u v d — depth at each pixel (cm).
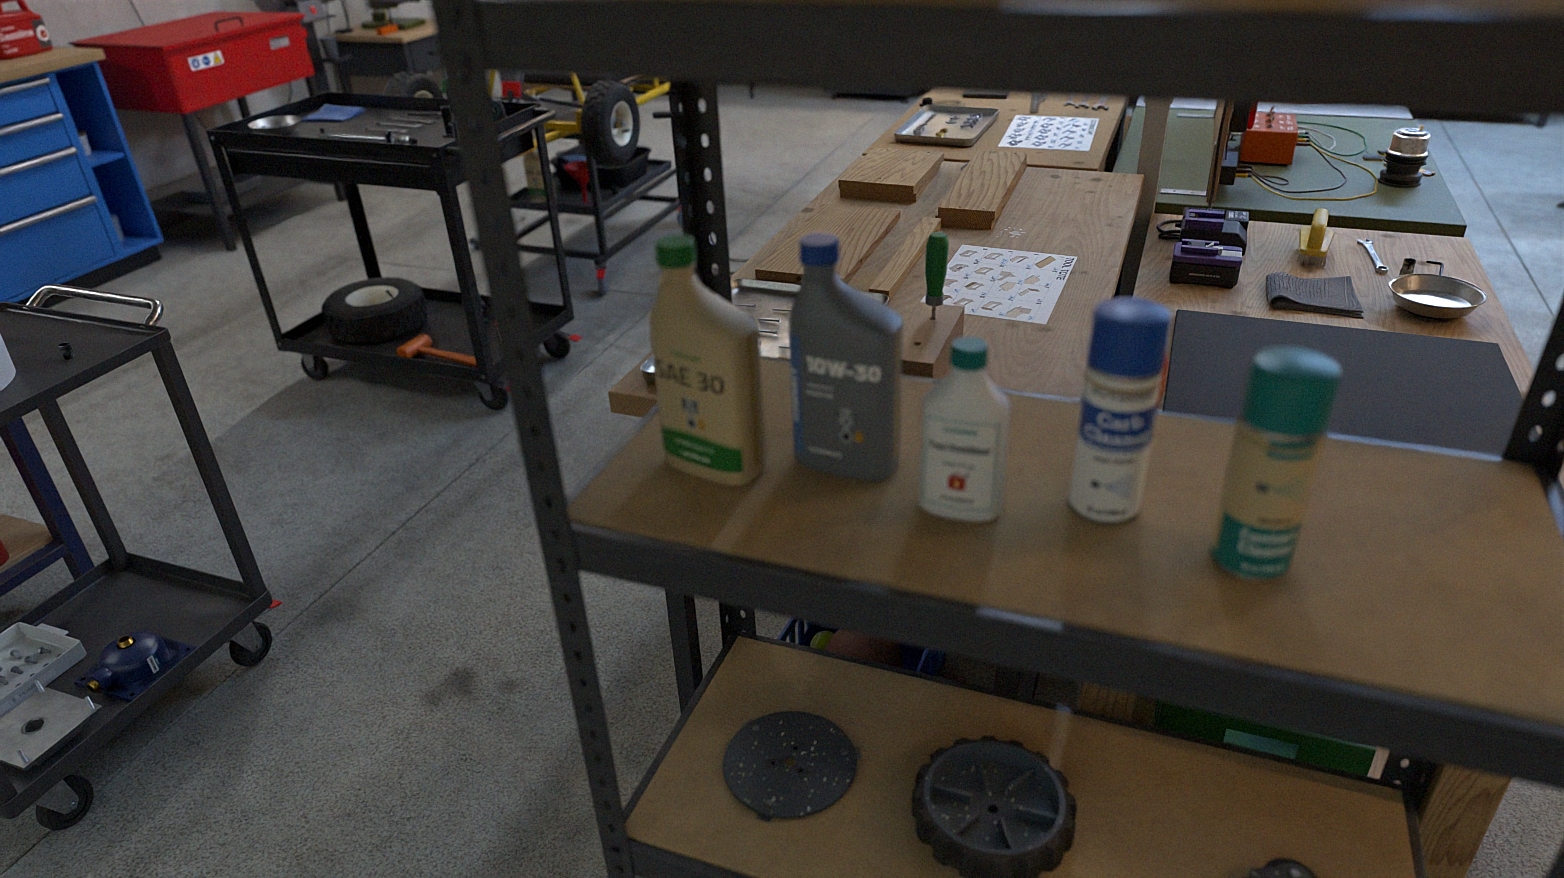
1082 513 94.8
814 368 97.1
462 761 206.5
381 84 616.3
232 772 206.4
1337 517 93.6
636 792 128.3
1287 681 77.2
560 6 70.8
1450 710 73.9
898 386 98.2
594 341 371.1
